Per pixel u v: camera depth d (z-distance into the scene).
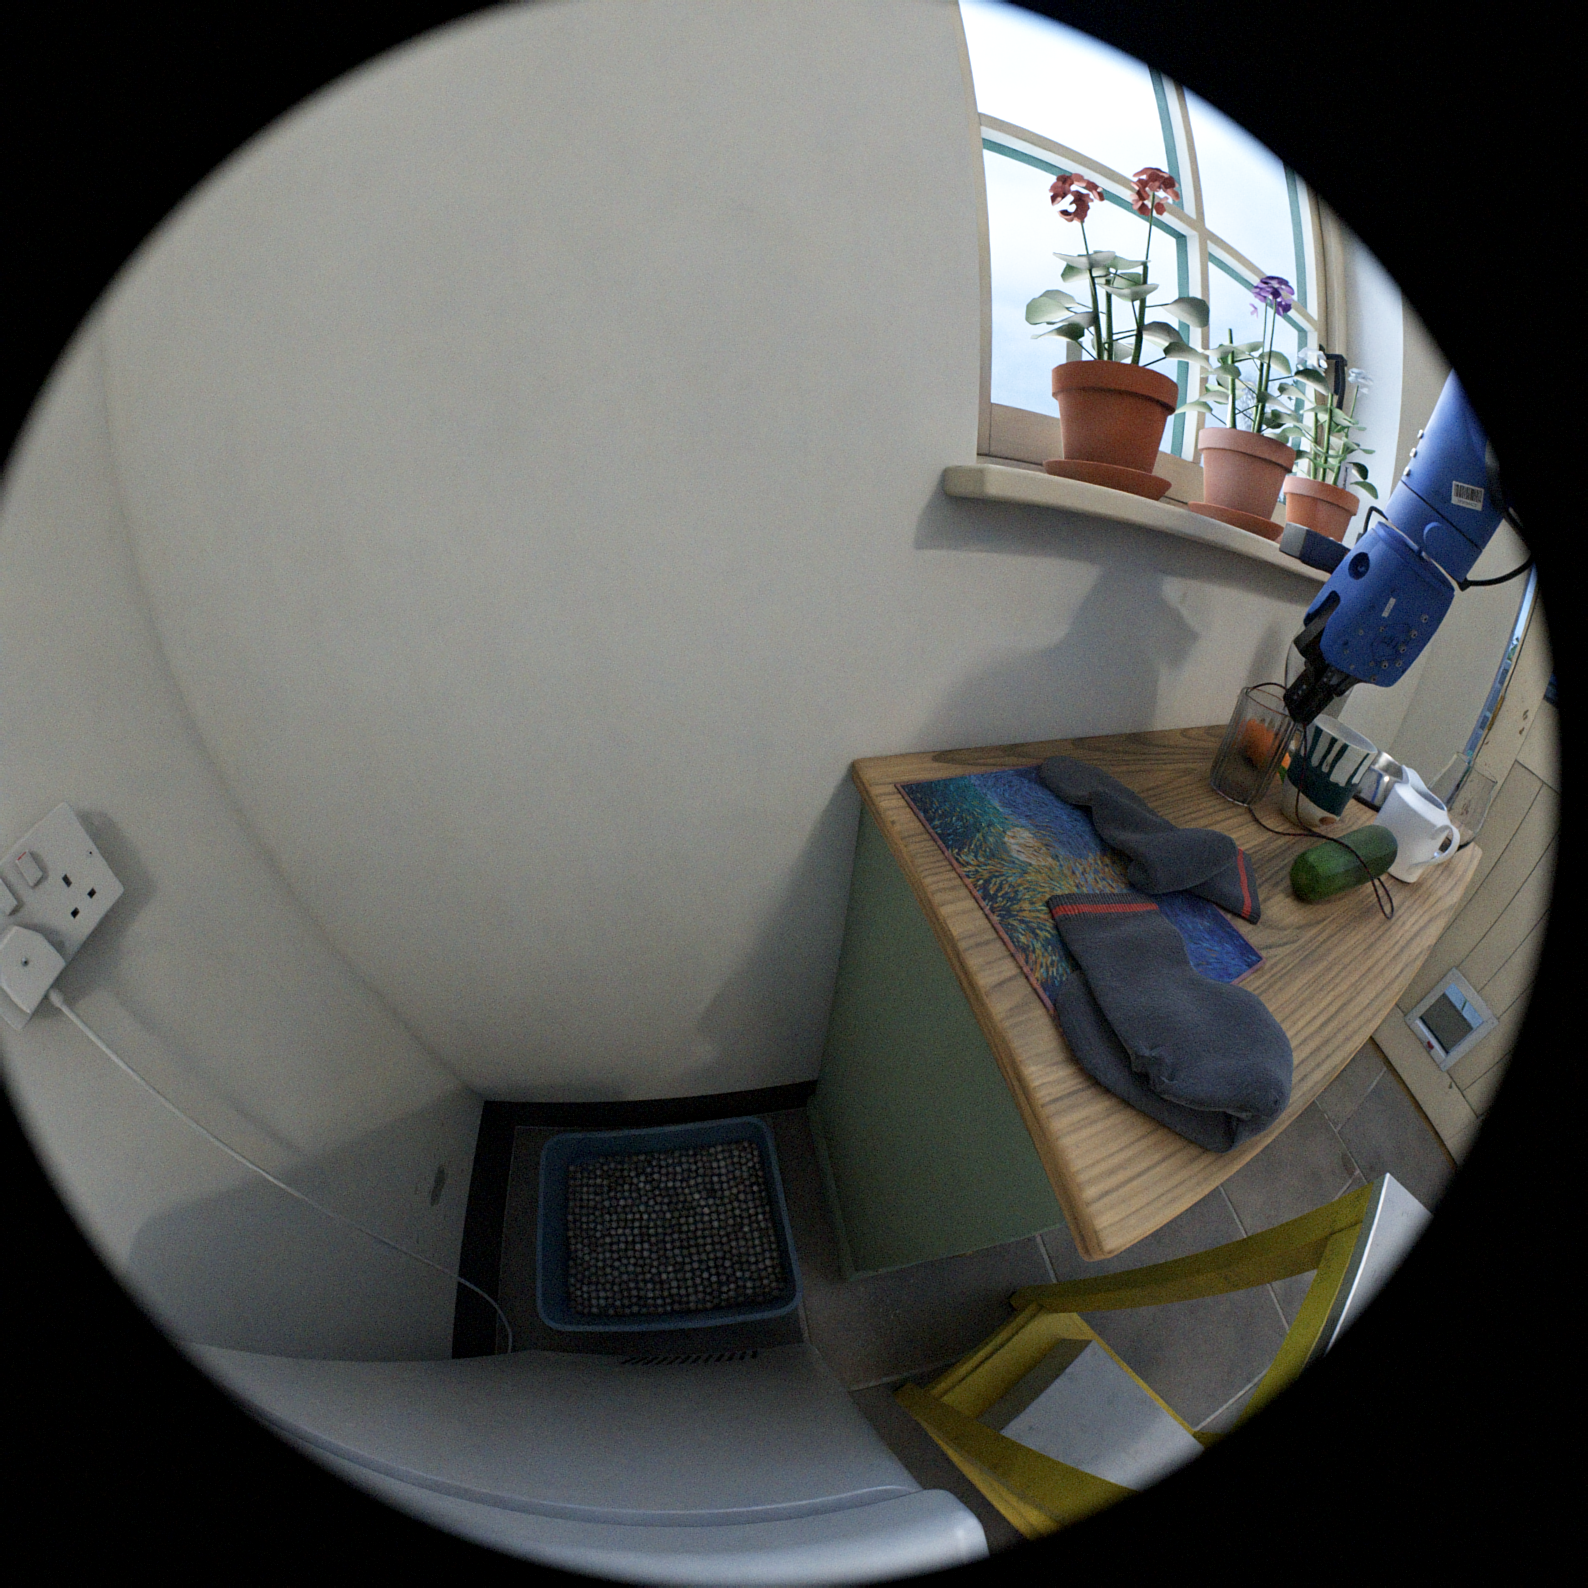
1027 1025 0.196
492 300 0.193
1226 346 0.219
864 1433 0.132
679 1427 0.164
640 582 0.315
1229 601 0.371
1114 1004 0.178
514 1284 0.551
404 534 0.265
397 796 0.376
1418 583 0.114
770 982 0.595
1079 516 0.316
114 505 0.158
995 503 0.308
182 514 0.198
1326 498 0.282
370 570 0.272
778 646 0.354
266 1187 0.242
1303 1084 0.123
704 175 0.163
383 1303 0.299
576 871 0.449
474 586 0.296
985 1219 0.212
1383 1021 0.584
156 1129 0.155
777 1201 0.667
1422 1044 0.428
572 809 0.409
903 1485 0.069
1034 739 0.436
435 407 0.224
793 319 0.228
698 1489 0.080
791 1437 0.138
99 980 0.151
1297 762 0.279
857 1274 0.552
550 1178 0.690
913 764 0.401
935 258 0.204
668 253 0.195
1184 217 0.204
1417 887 0.187
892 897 0.379
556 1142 0.740
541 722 0.361
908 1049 0.354
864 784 0.387
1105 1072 0.160
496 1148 0.734
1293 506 0.335
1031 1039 0.190
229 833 0.333
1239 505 0.300
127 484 0.160
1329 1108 0.541
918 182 0.169
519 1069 0.678
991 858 0.295
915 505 0.306
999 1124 0.212
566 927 0.492
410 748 0.353
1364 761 0.215
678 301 0.215
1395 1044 0.520
